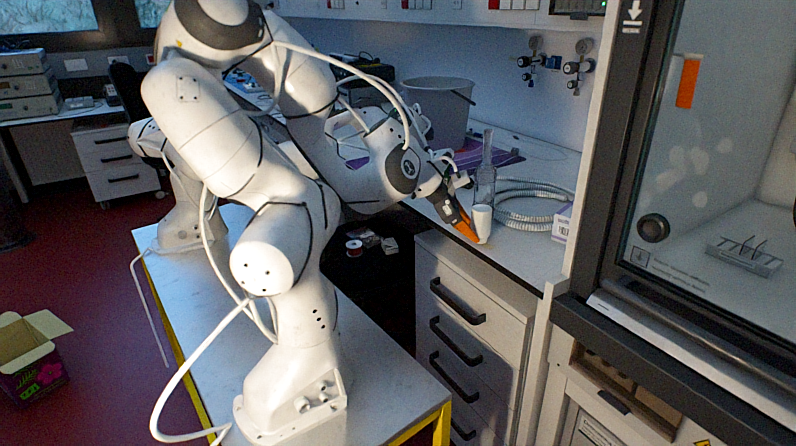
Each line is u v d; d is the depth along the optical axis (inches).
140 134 44.43
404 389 32.01
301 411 28.58
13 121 111.92
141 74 144.12
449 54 82.16
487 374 44.58
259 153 24.15
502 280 41.93
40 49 119.22
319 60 28.19
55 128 133.94
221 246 51.37
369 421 29.60
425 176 34.90
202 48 23.07
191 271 46.63
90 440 60.94
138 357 75.47
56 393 68.49
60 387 69.59
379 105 48.36
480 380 46.06
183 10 21.58
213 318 39.58
